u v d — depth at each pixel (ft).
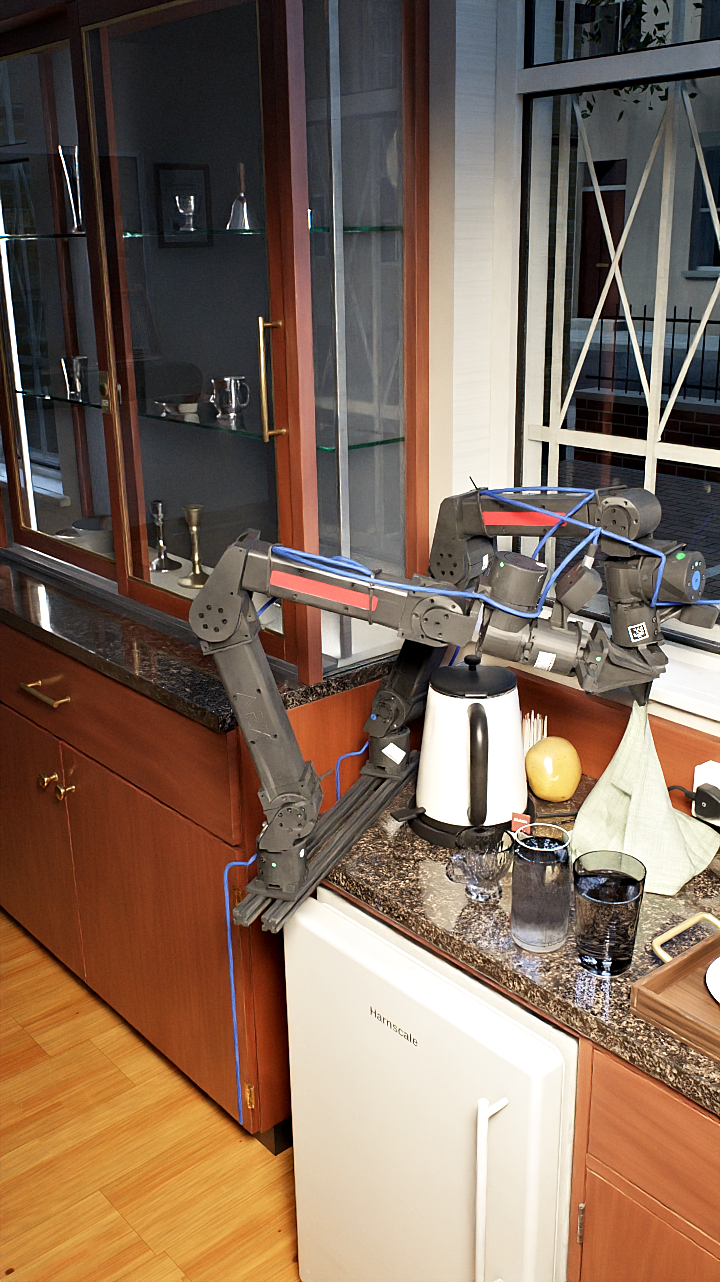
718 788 5.166
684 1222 4.045
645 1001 4.048
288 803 4.623
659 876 4.875
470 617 4.264
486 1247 4.728
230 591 4.315
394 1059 4.921
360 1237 5.474
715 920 4.460
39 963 8.992
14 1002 8.536
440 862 5.126
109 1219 6.630
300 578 4.329
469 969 4.625
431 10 5.725
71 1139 7.226
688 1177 3.982
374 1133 5.173
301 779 4.610
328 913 5.264
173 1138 7.219
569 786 5.577
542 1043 4.400
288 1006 5.491
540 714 6.060
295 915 5.278
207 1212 6.666
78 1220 6.627
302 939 5.260
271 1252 6.395
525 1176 4.432
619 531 4.618
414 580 4.389
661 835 4.917
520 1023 4.578
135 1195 6.794
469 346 6.197
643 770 4.953
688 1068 3.841
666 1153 4.035
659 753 5.529
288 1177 6.903
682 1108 3.931
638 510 4.584
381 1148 5.158
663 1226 4.128
